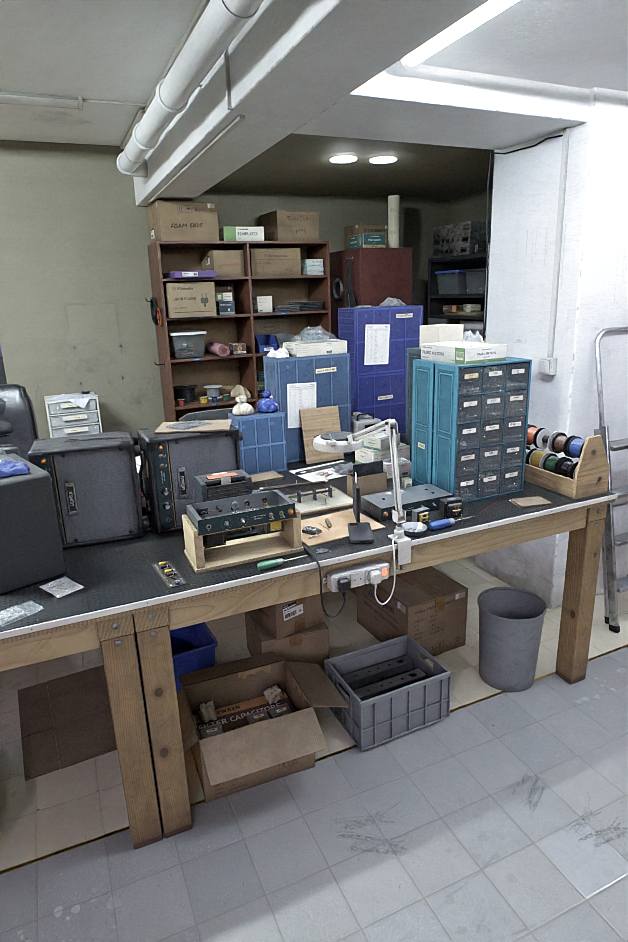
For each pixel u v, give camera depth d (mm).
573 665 2466
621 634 2840
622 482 3060
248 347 4612
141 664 1663
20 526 1640
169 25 2355
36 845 1831
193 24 2300
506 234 2982
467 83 2200
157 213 4035
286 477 2623
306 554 1842
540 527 2196
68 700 2493
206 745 1887
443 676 2247
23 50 2528
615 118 2479
